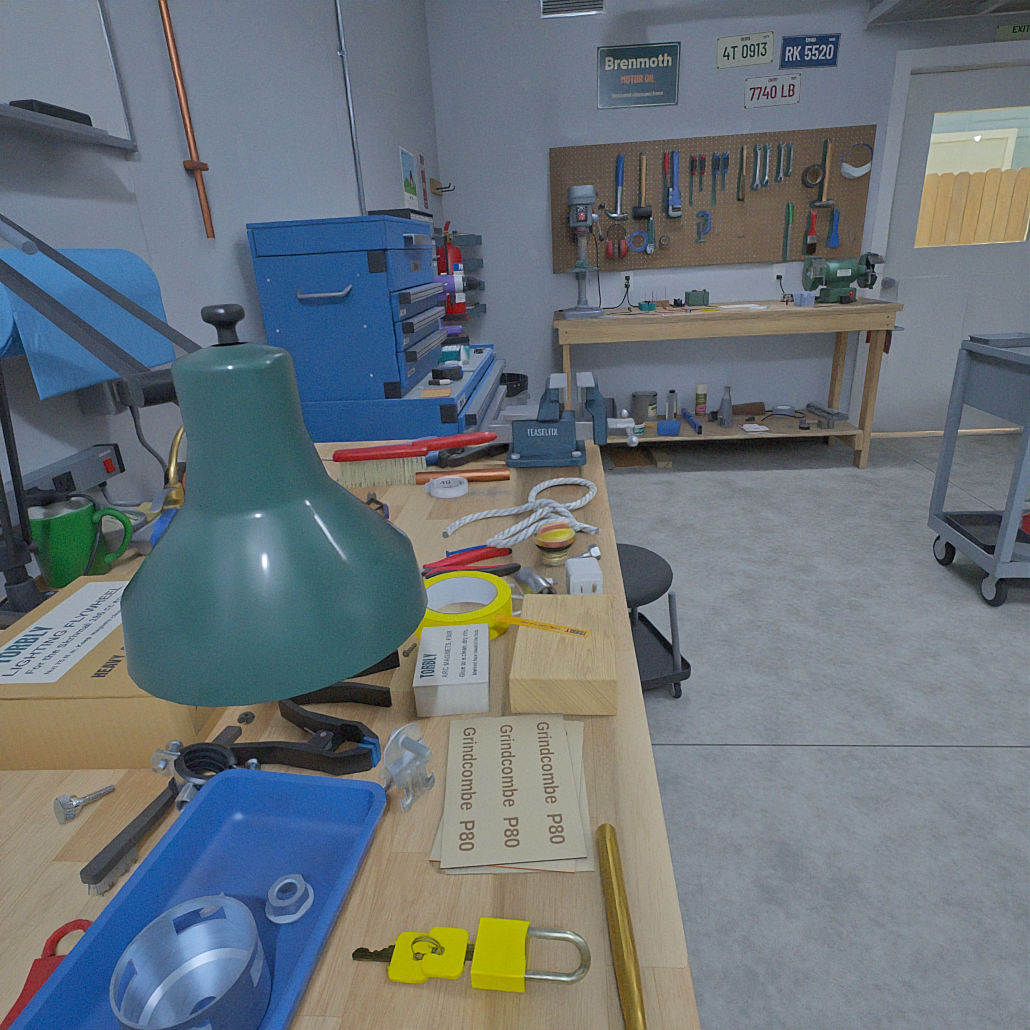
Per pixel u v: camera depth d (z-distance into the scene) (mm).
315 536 297
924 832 1475
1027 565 2190
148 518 1020
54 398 929
